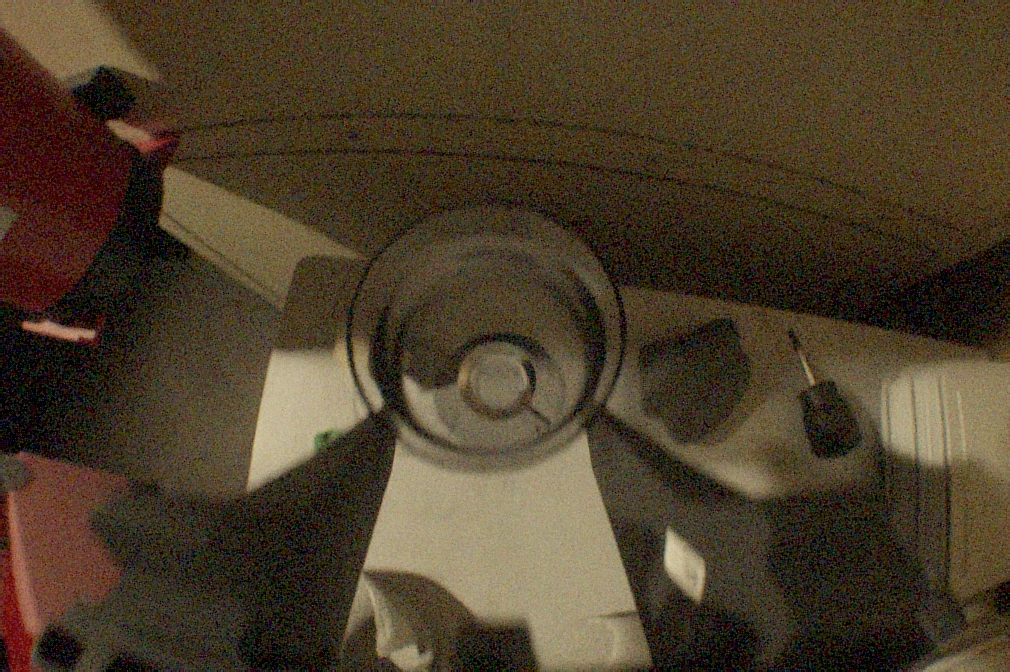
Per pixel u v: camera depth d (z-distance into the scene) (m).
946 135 0.153
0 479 0.484
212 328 1.198
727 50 0.159
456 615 0.211
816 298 0.403
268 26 0.165
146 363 1.163
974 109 0.129
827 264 0.330
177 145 0.248
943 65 0.117
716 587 0.058
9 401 1.103
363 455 0.094
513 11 0.160
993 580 0.145
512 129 0.242
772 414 0.243
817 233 0.288
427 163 0.286
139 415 1.111
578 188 0.296
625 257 0.392
